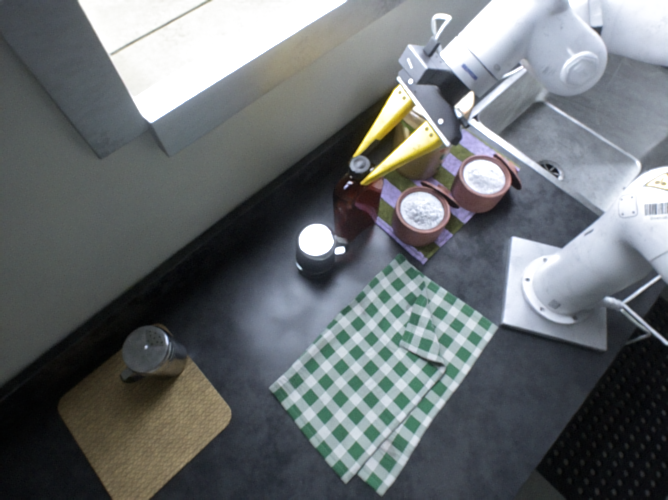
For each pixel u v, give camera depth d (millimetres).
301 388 669
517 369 686
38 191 425
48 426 645
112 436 636
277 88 586
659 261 470
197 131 499
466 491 609
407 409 655
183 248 683
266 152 674
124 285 641
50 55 335
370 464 623
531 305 708
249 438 639
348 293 743
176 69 476
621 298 740
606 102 1127
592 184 1127
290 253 777
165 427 642
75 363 651
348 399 662
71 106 377
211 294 741
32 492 606
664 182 460
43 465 622
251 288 746
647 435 1454
